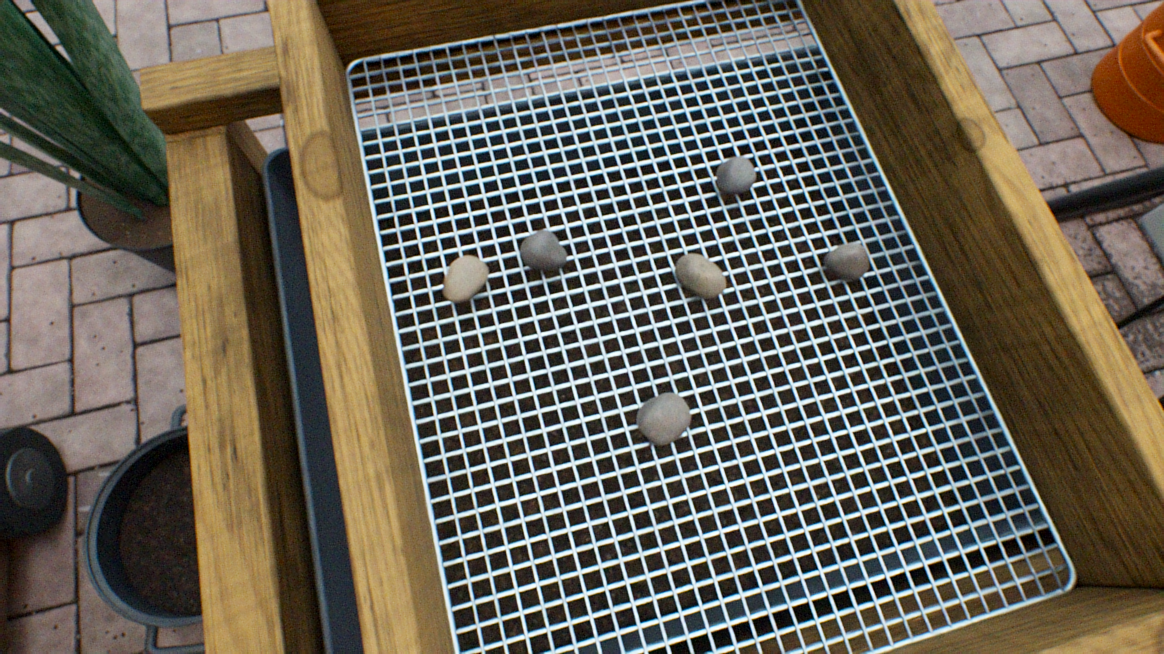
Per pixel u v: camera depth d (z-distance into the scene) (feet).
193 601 3.019
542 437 1.993
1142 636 0.961
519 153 2.086
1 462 3.207
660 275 2.198
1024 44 5.048
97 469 3.674
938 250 1.410
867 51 1.483
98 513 2.972
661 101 1.570
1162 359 4.213
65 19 2.411
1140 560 1.105
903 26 1.354
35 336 3.909
